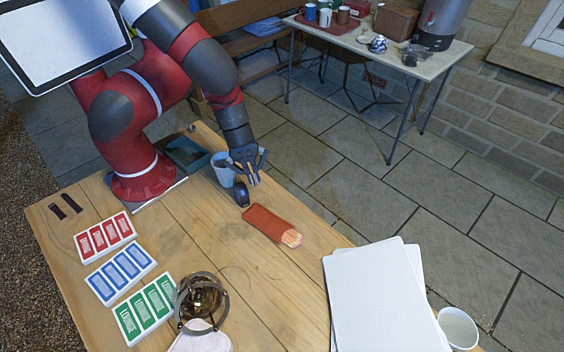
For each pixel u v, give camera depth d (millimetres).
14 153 2105
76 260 770
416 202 1840
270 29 2412
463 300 1442
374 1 2060
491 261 1579
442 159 2095
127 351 633
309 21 1933
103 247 779
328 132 2281
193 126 1119
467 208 1810
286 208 888
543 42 1587
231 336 654
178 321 582
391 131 2298
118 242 789
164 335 654
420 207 1813
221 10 1928
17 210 1771
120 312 671
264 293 718
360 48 1688
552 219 1765
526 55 1583
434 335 556
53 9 530
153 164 865
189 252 789
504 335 1341
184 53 493
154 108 682
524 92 1714
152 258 759
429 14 1550
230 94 650
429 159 2095
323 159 2082
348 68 2547
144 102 655
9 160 2056
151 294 698
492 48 1670
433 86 2085
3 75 2808
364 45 1714
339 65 2601
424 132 2293
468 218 1761
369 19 1979
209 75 520
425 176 1985
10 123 2329
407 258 670
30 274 1510
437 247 1632
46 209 877
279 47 2942
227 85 543
